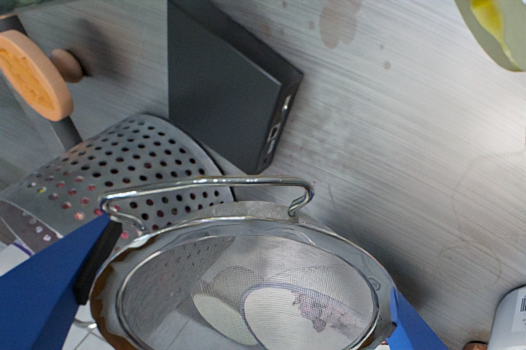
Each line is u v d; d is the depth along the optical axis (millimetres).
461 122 196
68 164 205
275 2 159
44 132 305
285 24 170
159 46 200
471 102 182
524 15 128
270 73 179
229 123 219
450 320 390
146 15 180
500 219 252
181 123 230
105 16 186
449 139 210
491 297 332
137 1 172
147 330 81
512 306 293
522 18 128
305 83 203
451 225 276
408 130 214
